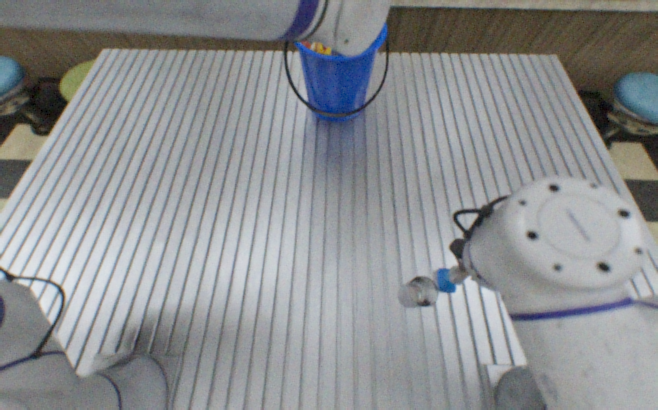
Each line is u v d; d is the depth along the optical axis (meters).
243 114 0.929
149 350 0.614
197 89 0.984
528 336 0.242
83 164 0.839
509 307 0.262
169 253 0.712
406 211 0.764
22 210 0.769
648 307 0.237
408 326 0.632
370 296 0.673
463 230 0.351
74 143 0.875
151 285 0.675
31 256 0.716
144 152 0.859
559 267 0.204
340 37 0.296
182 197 0.787
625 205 0.208
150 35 1.697
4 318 0.387
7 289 0.456
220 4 0.187
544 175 0.824
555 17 1.503
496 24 1.551
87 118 0.923
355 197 0.784
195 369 0.595
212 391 0.587
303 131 0.895
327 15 0.268
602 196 0.214
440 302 0.656
